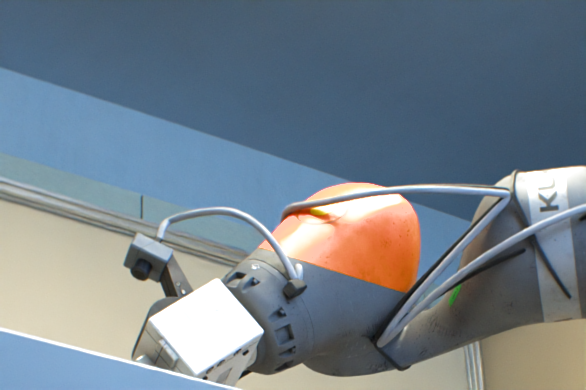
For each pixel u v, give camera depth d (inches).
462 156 135.17
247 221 53.25
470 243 54.26
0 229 78.58
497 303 53.51
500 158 135.72
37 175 101.59
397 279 54.57
